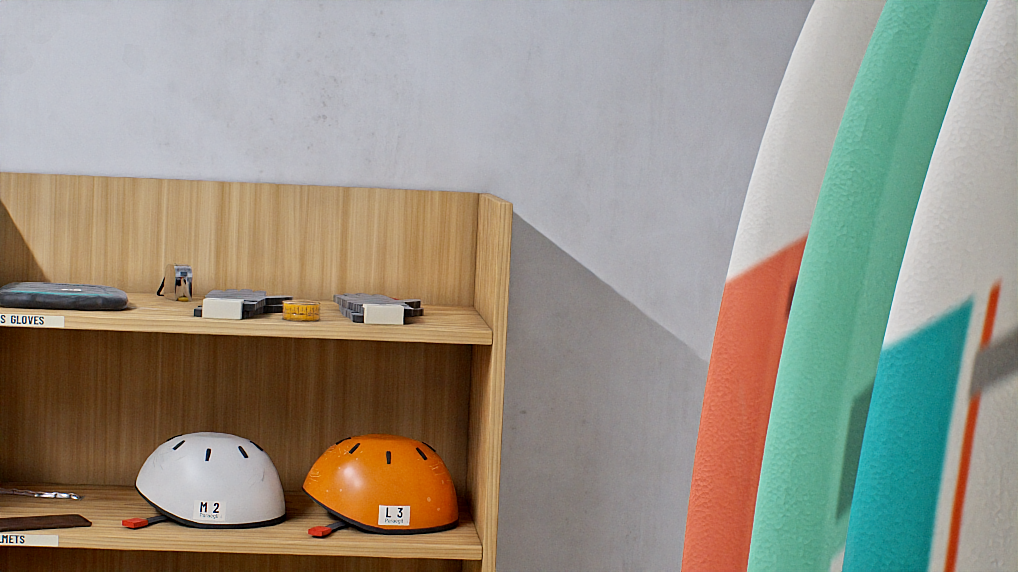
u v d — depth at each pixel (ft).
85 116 11.074
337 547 9.986
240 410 11.261
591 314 11.429
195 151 11.146
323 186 11.195
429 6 11.194
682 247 11.443
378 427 11.341
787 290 5.633
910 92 4.772
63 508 10.492
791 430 4.871
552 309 11.406
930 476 4.024
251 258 11.193
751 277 5.655
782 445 4.882
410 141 11.250
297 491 11.308
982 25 4.013
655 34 11.323
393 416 11.343
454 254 11.295
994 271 3.992
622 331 11.454
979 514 4.016
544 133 11.315
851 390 4.830
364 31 11.174
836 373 4.835
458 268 11.304
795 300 4.891
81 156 11.091
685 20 11.332
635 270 11.430
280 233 11.196
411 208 11.250
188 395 11.227
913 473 4.033
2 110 11.030
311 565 11.374
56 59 11.033
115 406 11.195
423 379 11.340
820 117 5.588
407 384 11.334
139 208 11.113
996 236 3.988
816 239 4.856
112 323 9.788
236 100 11.142
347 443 10.418
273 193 11.173
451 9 11.207
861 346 4.823
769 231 5.636
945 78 4.761
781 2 11.373
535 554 11.520
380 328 9.911
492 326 10.017
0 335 11.103
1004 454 4.009
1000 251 3.989
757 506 4.928
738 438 5.675
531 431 11.456
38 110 11.048
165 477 10.222
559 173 11.342
